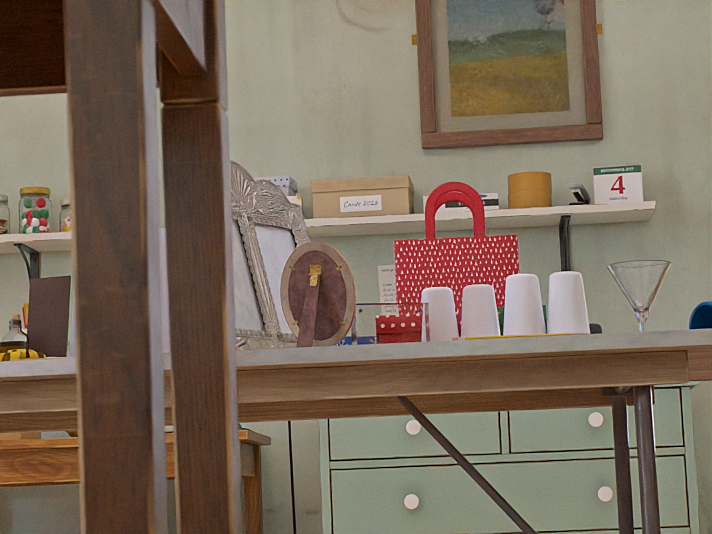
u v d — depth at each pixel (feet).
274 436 15.432
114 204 3.270
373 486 13.900
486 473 13.848
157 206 3.379
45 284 9.342
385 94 15.741
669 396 13.819
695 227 15.391
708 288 15.317
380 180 15.049
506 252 10.061
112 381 3.229
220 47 4.330
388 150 15.675
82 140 3.290
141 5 3.324
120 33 3.310
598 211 14.837
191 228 4.246
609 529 14.076
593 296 15.381
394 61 15.772
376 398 10.017
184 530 4.156
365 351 7.944
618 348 7.865
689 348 8.083
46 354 9.229
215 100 4.287
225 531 4.149
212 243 4.237
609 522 13.732
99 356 3.237
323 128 15.744
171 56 4.113
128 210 3.267
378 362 8.170
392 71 15.762
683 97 15.541
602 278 15.395
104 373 3.232
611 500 13.752
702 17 15.618
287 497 15.357
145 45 3.339
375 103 15.737
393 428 13.945
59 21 4.389
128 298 3.246
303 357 7.961
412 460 13.913
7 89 4.378
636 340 7.862
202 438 4.180
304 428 15.422
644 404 8.255
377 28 15.822
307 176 15.700
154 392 3.256
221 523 4.152
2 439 14.131
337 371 8.273
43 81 4.373
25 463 14.072
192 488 4.167
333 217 15.060
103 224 3.267
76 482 15.246
